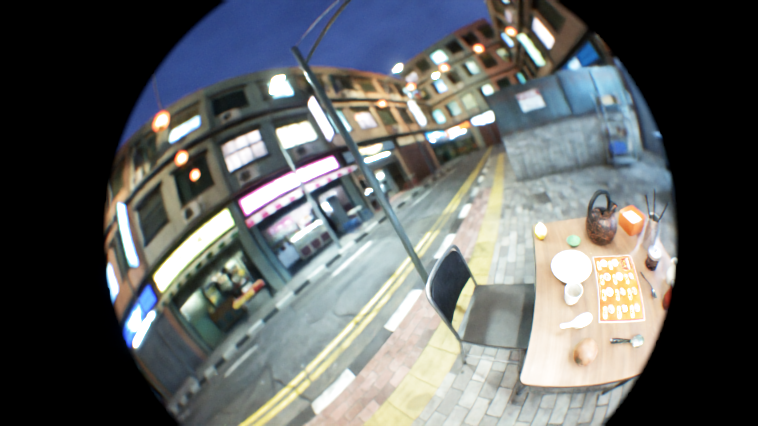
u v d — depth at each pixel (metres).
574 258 0.356
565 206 1.411
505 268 1.399
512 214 2.098
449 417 0.511
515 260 1.392
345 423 0.636
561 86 1.022
